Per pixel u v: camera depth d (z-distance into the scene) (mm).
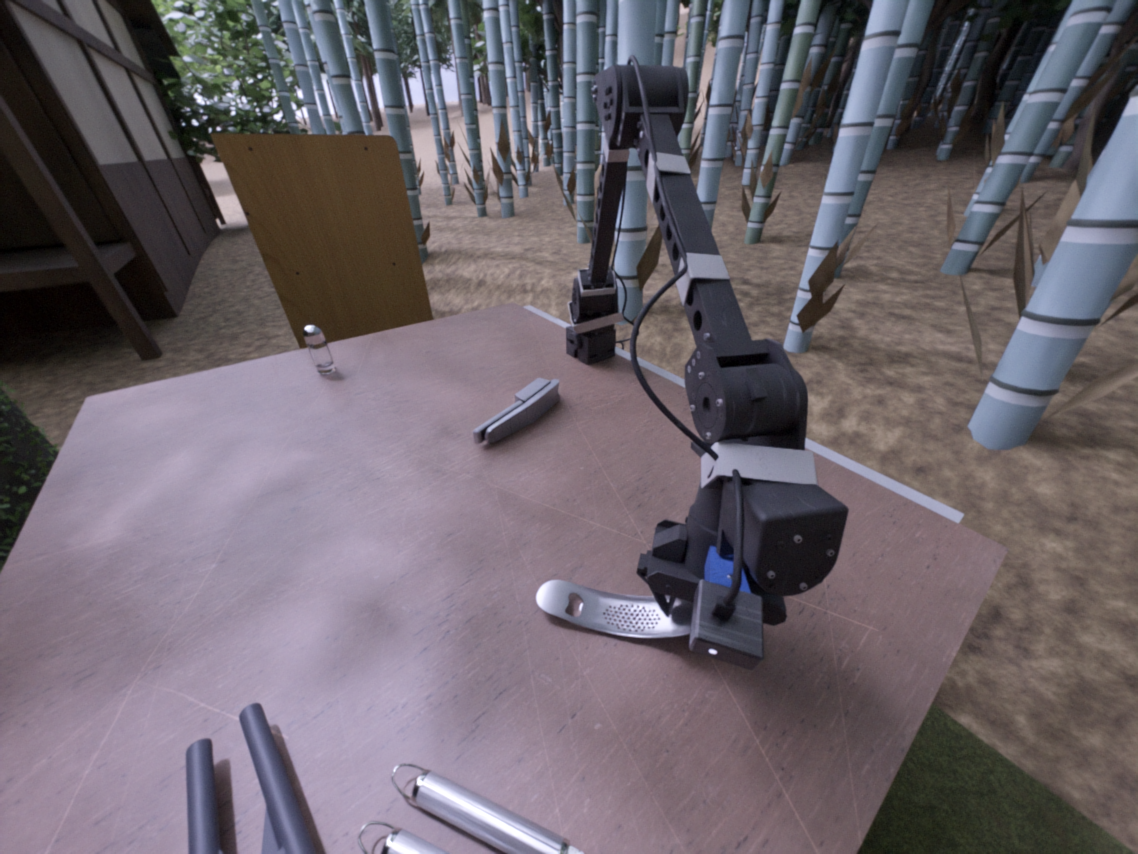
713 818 294
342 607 431
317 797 304
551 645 397
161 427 711
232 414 746
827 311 1566
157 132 5374
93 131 3381
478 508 549
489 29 3539
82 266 2558
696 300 348
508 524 525
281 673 377
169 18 6661
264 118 7123
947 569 467
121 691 364
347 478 600
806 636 404
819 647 395
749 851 280
